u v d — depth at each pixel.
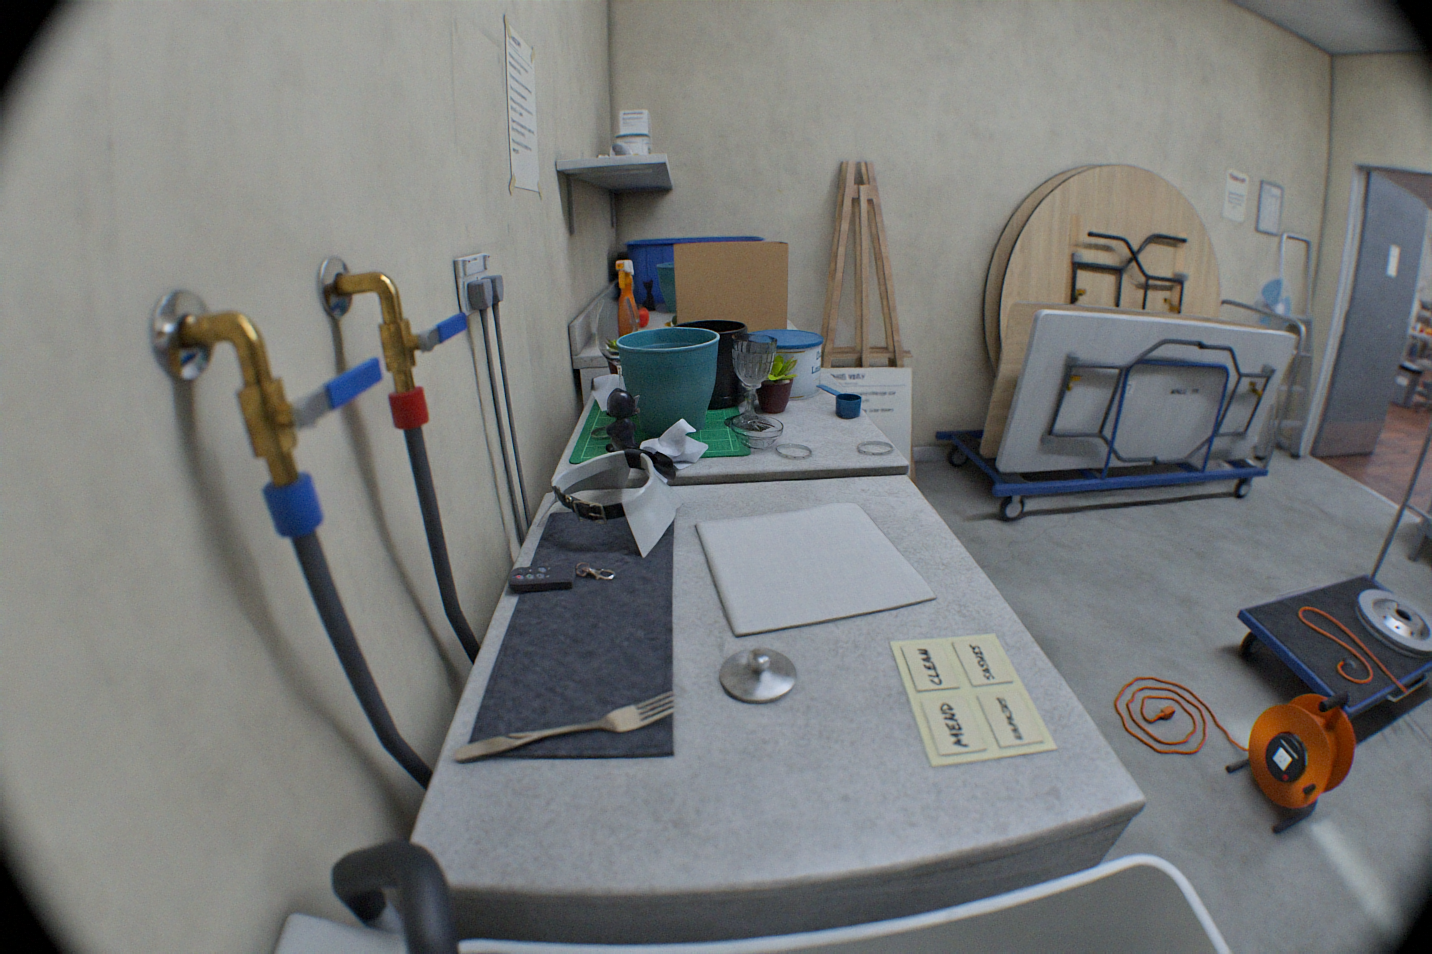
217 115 0.245
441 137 0.600
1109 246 2.379
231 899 0.222
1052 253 2.383
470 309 0.712
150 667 0.210
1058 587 1.961
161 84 0.194
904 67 2.210
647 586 0.627
